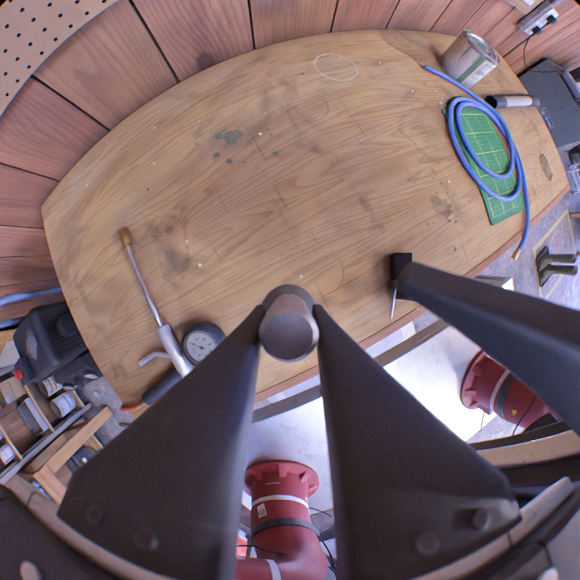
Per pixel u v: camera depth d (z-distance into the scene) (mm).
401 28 254
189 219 315
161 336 312
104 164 290
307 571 158
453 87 286
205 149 300
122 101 237
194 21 155
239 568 141
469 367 420
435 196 323
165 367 346
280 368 352
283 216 321
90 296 323
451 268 341
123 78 192
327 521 1592
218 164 305
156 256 321
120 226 310
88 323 330
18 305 473
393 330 351
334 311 343
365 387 52
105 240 312
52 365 377
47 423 807
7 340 496
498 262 1273
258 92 288
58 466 611
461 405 441
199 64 255
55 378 488
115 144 286
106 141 283
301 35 262
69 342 457
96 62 128
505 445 59
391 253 334
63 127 188
